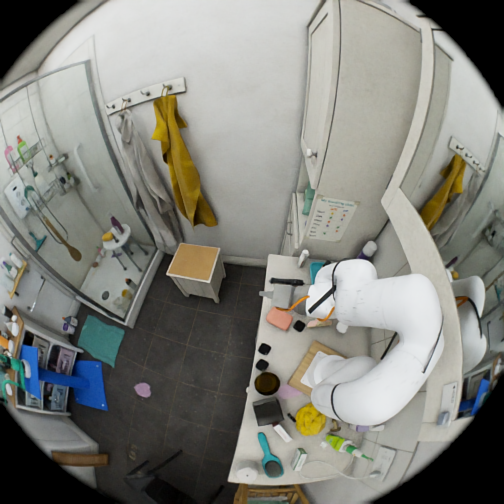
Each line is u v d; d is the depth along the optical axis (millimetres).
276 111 703
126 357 1152
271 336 586
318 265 760
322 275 362
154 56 484
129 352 1188
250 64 533
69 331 1138
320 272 375
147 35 367
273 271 763
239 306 1508
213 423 852
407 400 79
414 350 120
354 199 517
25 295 692
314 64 397
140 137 883
